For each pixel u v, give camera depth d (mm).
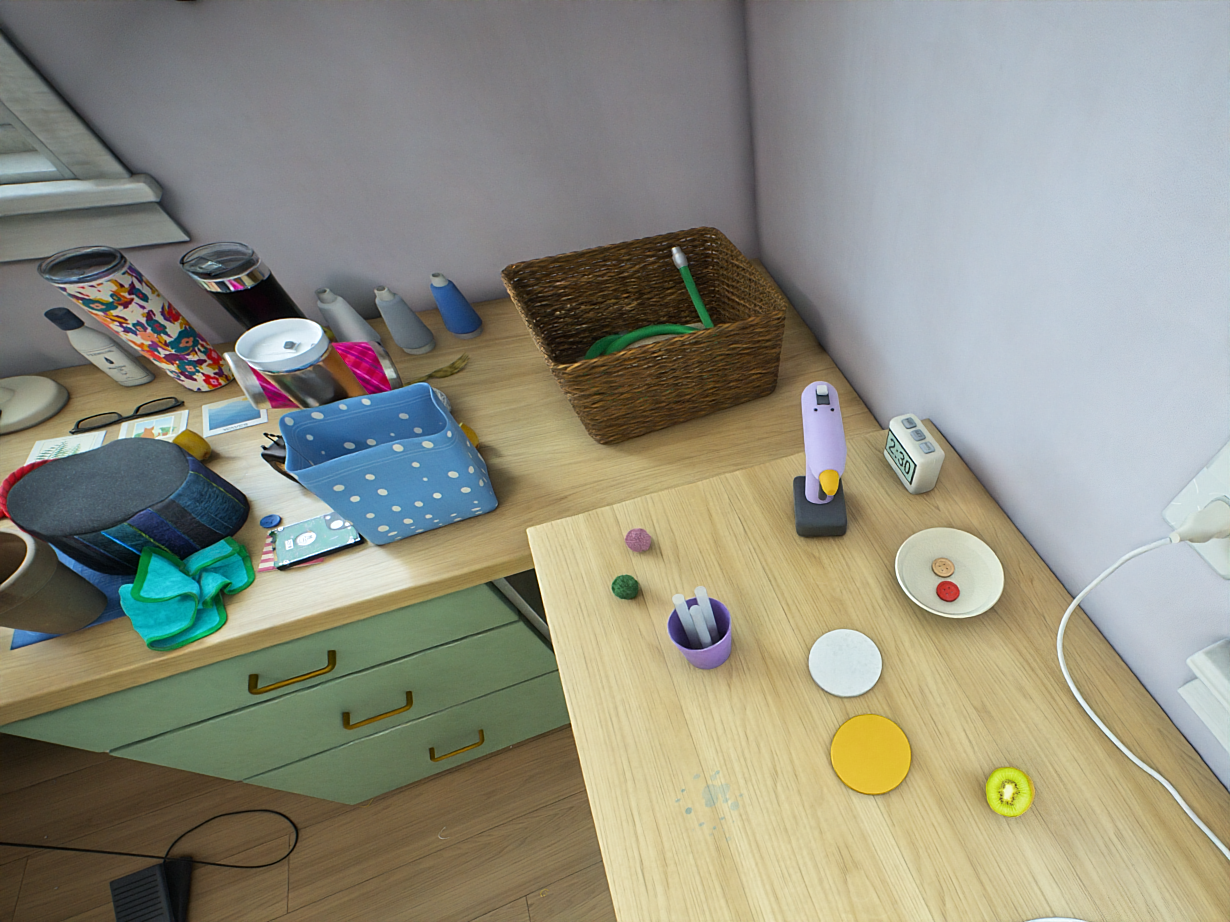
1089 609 598
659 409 849
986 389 628
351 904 1116
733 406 903
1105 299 449
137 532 620
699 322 1007
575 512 761
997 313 569
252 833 1171
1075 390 510
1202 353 393
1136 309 428
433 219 884
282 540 688
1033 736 521
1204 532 398
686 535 618
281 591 663
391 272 917
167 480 640
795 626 565
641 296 923
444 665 868
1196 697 491
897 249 692
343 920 1101
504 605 813
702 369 800
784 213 967
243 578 666
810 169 825
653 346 723
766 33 804
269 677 728
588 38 793
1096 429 504
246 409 817
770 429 880
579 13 770
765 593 584
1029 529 645
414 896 1132
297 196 797
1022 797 455
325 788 1015
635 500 639
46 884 1096
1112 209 417
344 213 833
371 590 673
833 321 937
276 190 783
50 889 1093
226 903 1102
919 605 564
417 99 770
